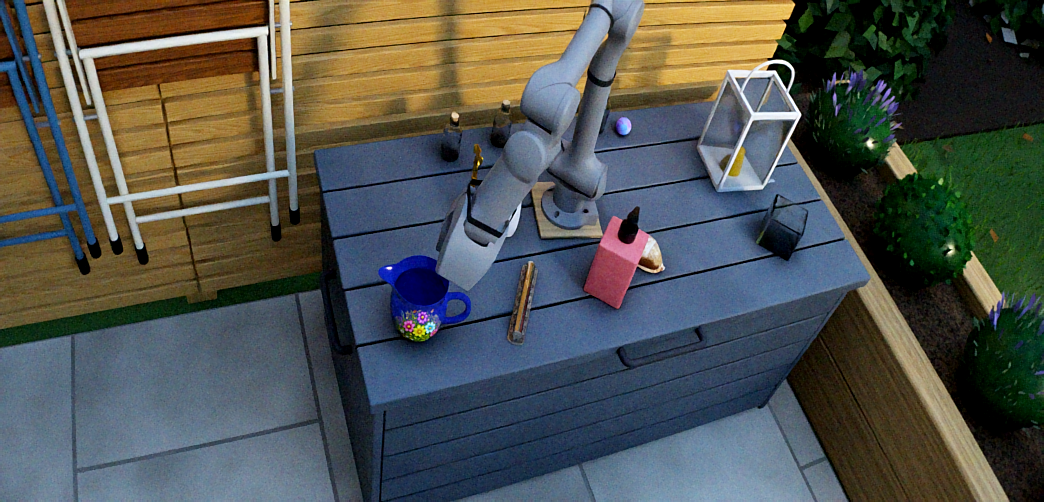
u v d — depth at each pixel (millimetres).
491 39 1656
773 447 1999
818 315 1740
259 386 1830
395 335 1337
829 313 1751
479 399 1413
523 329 1391
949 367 1801
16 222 1500
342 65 1550
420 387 1285
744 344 1685
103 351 1792
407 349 1324
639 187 1669
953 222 1801
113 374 1763
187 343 1856
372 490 1541
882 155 2048
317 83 1562
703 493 1884
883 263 1945
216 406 1776
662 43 1833
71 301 1737
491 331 1378
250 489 1676
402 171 1562
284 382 1850
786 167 1803
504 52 1682
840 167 2094
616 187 1650
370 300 1367
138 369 1786
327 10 1444
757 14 1875
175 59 1352
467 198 1188
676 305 1492
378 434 1375
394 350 1317
